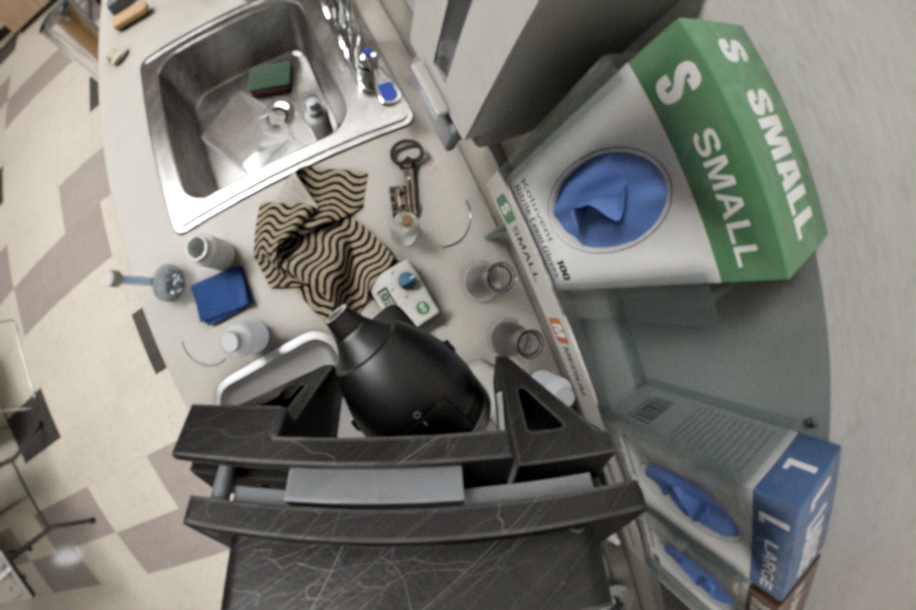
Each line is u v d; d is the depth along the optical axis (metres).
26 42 0.745
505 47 0.163
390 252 0.529
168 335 0.459
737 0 0.105
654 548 0.357
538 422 0.118
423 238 0.538
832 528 0.153
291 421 0.083
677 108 0.128
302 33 0.550
